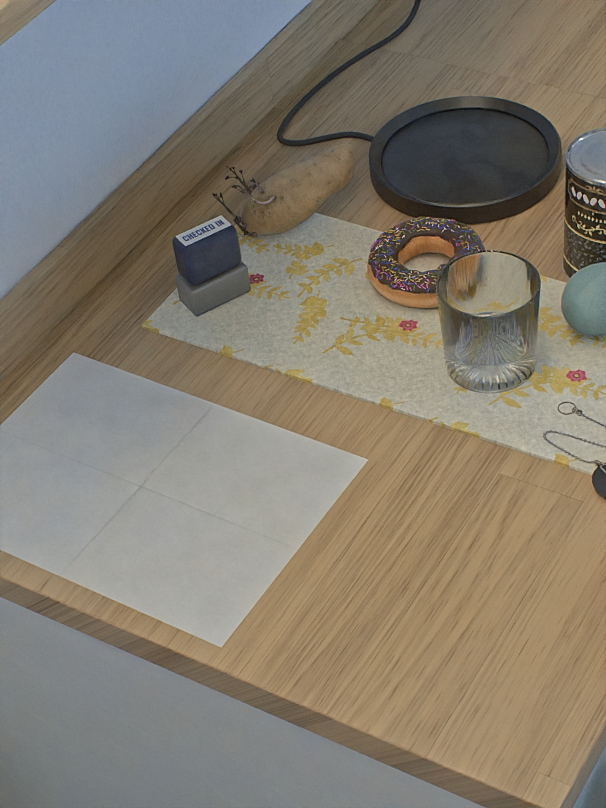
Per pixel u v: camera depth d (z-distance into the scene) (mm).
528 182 1512
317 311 1429
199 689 1211
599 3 1752
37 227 1414
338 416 1336
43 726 1412
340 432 1323
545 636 1155
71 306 1465
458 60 1700
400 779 1142
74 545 1263
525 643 1152
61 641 1280
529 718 1107
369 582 1207
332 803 1221
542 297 1412
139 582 1229
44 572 1246
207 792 1325
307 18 1677
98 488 1304
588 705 1109
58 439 1350
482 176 1525
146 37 1469
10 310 1389
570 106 1620
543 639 1153
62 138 1407
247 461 1309
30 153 1375
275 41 1650
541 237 1476
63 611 1232
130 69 1463
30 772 1500
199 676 1186
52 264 1423
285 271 1473
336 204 1543
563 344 1366
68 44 1376
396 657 1155
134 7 1440
